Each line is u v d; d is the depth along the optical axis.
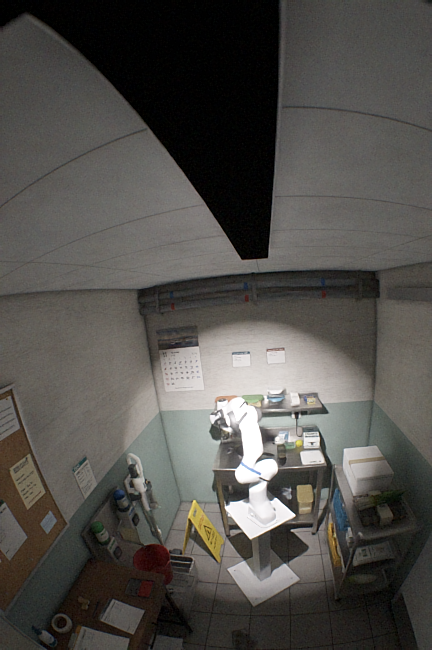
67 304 1.249
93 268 0.886
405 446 1.627
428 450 1.308
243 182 0.294
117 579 1.080
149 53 0.057
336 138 0.218
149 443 2.261
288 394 2.352
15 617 0.537
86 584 1.012
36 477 0.947
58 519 1.033
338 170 0.312
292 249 1.064
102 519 1.385
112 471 1.637
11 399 0.853
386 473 1.486
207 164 0.234
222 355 2.311
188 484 2.803
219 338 2.266
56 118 0.112
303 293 1.992
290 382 2.323
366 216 0.541
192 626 1.434
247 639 1.315
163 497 2.430
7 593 0.540
